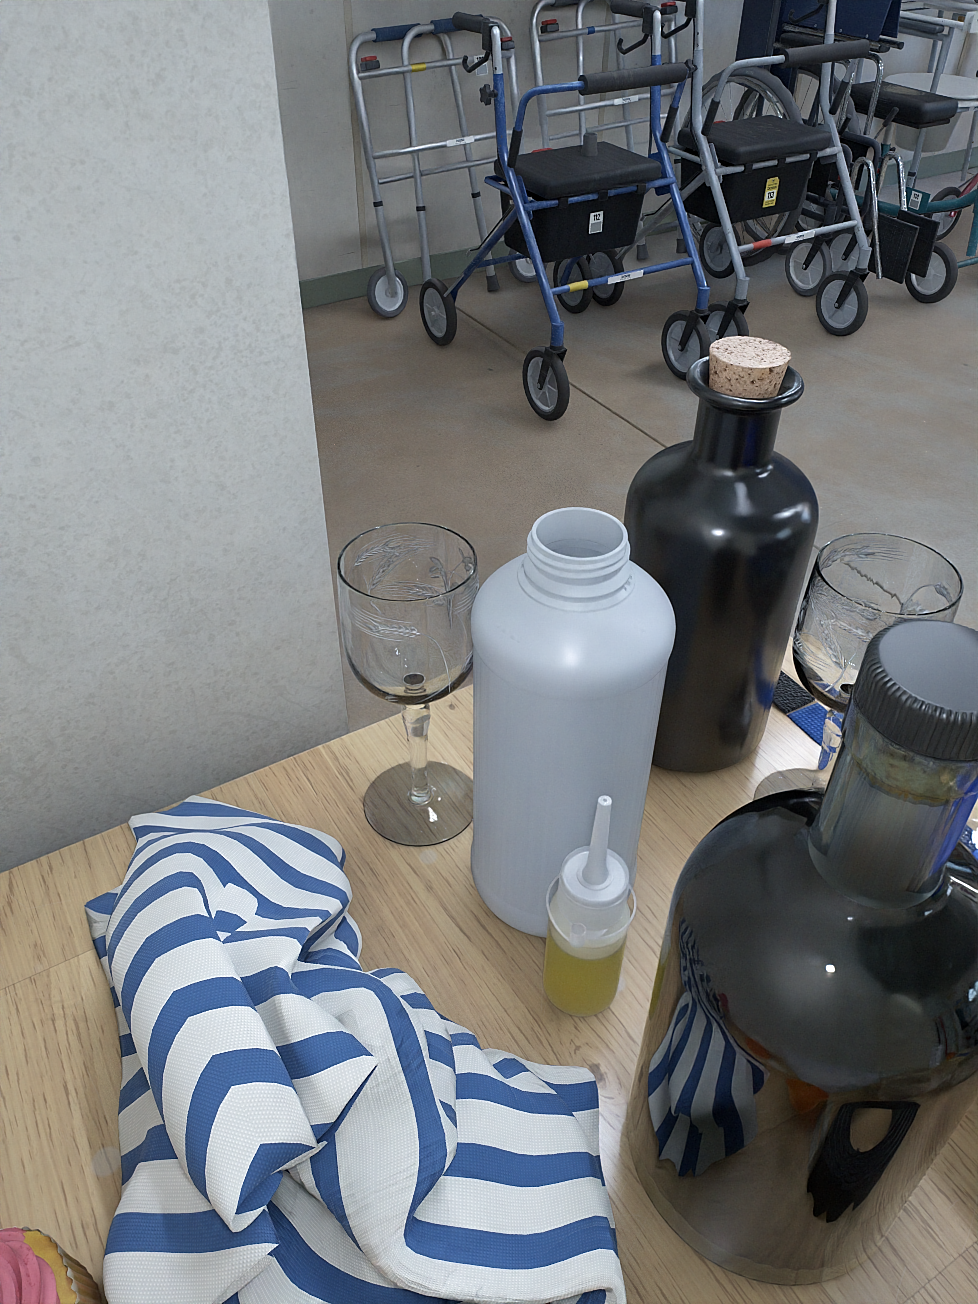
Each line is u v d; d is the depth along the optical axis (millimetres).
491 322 3134
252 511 545
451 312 2871
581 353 2964
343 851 527
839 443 2560
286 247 474
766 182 2799
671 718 572
